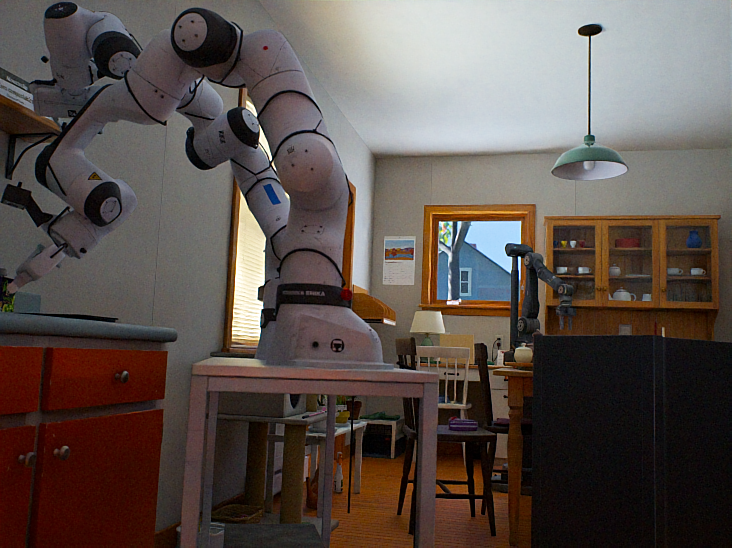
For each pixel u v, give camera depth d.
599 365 2.122
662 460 1.961
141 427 1.720
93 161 2.239
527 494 4.164
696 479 2.113
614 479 2.041
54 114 1.699
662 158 5.749
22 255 1.931
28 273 1.359
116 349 1.614
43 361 1.398
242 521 2.882
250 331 3.582
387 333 6.099
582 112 4.971
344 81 4.583
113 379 1.601
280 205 1.907
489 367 5.358
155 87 1.332
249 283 3.592
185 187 2.837
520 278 6.005
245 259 3.512
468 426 3.357
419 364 5.390
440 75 4.423
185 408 2.861
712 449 2.173
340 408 3.791
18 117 1.731
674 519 2.036
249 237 3.579
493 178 6.050
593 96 4.667
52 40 1.541
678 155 5.723
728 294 5.511
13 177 1.893
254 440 3.240
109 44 1.525
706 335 5.482
